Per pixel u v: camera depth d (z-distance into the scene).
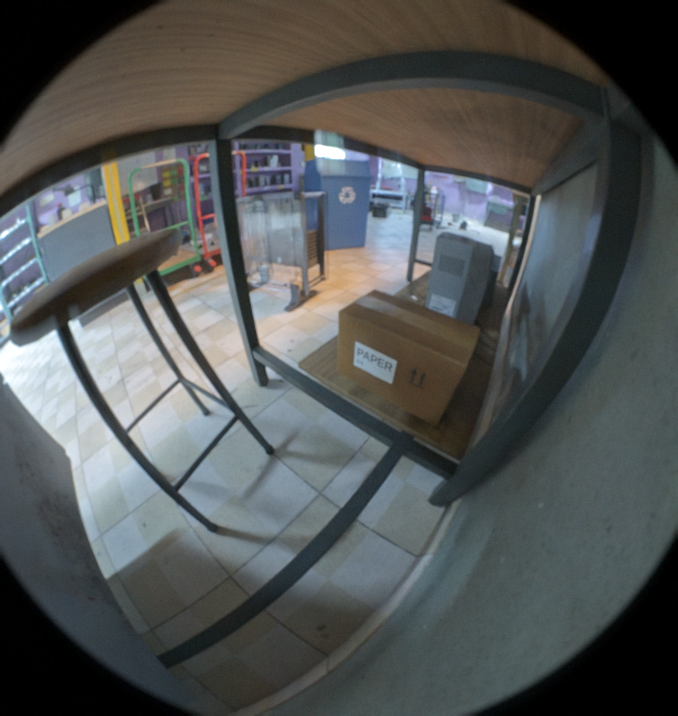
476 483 0.376
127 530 0.345
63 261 0.840
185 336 0.320
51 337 1.090
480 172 0.802
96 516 0.336
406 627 0.154
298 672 0.150
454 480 0.371
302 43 0.090
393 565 0.364
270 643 0.208
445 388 0.385
